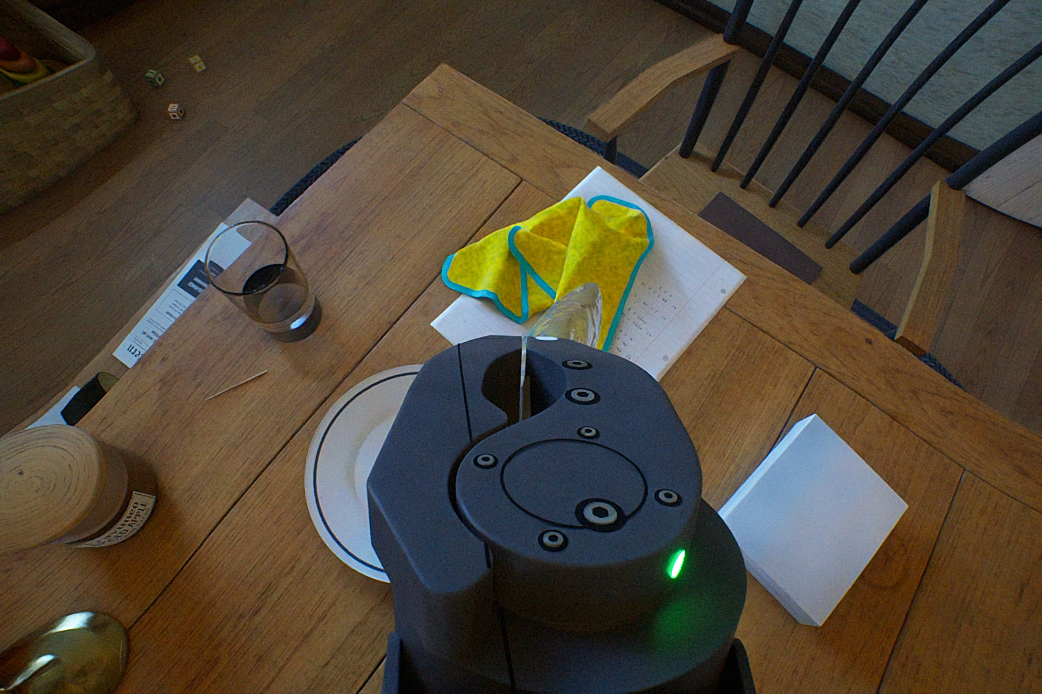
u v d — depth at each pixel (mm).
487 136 672
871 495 502
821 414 569
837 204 1602
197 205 1494
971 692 484
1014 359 1454
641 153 1626
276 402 545
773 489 501
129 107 1541
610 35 1794
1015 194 1562
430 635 79
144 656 459
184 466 518
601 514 91
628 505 94
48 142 1429
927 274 713
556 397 154
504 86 1691
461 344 170
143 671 455
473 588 77
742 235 992
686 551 96
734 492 536
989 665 492
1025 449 566
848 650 488
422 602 78
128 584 478
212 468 519
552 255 599
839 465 511
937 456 558
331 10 1784
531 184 653
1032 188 1533
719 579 97
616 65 1746
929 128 1622
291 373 556
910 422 570
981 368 1440
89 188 1500
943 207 759
